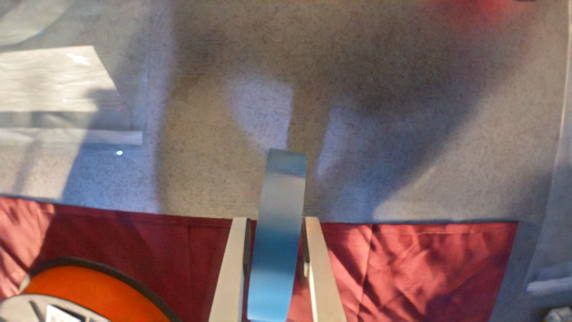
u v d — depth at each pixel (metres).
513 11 0.276
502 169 0.311
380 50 0.283
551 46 0.284
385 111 0.295
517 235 0.329
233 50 0.279
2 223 0.304
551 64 0.289
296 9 0.273
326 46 0.281
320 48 0.281
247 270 0.162
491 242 0.327
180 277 0.322
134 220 0.308
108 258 0.316
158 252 0.316
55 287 0.274
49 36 0.267
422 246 0.324
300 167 0.184
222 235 0.313
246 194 0.307
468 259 0.330
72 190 0.300
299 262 0.322
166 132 0.292
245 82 0.285
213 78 0.283
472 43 0.283
